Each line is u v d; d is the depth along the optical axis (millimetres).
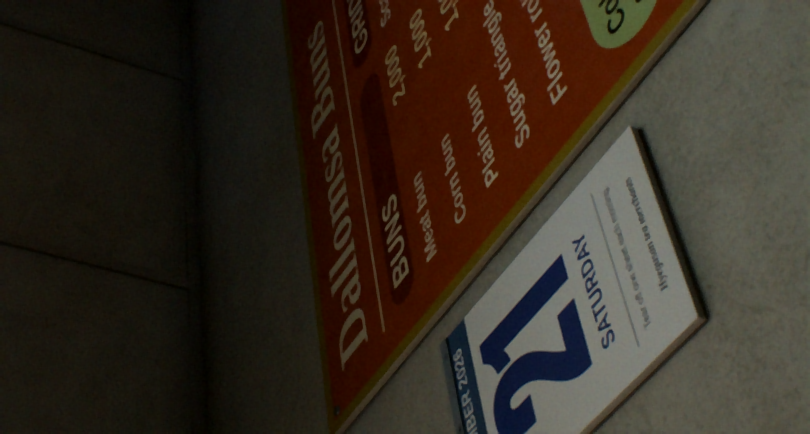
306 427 2075
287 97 2519
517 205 1688
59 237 2570
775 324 1261
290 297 2260
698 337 1350
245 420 2288
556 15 1728
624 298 1450
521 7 1813
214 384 2456
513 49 1801
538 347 1566
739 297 1313
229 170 2691
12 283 2443
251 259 2460
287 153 2444
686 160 1441
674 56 1508
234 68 2833
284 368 2205
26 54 2863
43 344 2387
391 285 1927
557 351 1531
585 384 1469
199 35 3115
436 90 1966
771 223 1302
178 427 2411
